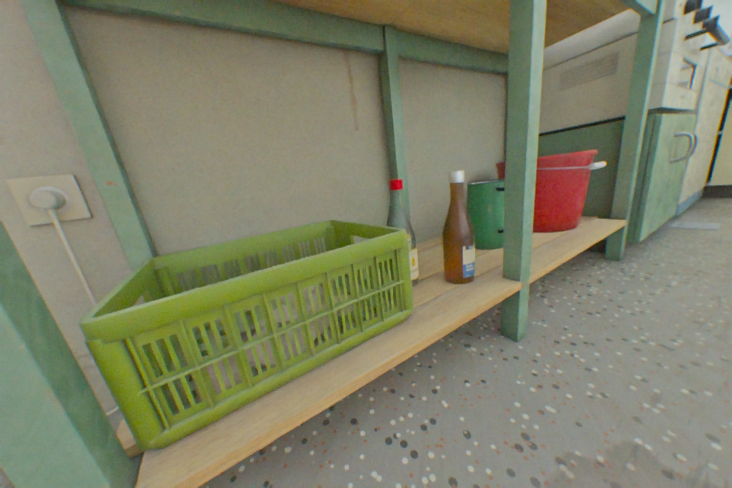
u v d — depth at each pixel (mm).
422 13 638
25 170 421
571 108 947
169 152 516
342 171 728
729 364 437
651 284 713
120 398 232
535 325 608
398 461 359
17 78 401
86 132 412
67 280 469
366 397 472
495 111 1051
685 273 746
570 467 325
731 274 708
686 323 546
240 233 612
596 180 923
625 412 382
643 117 756
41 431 176
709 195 1559
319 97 658
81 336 492
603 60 846
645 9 656
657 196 894
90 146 418
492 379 473
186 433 273
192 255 486
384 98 732
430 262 699
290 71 610
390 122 736
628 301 651
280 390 321
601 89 867
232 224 600
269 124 606
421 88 828
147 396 246
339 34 612
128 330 226
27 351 166
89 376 509
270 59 584
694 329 526
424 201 922
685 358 461
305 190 680
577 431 365
